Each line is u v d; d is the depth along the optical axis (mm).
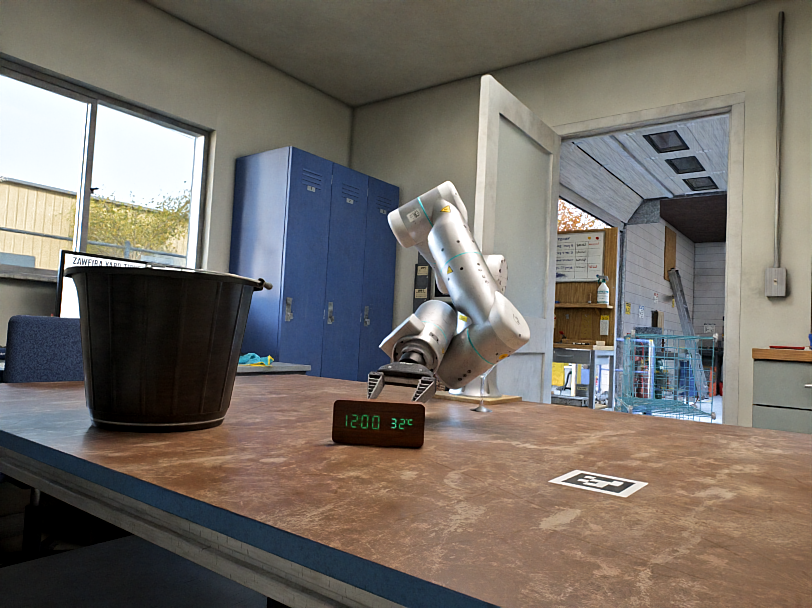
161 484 656
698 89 2680
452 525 565
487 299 1217
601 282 4958
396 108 3762
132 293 928
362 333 3401
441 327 1206
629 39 2888
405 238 1423
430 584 432
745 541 562
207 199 3137
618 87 2904
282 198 2968
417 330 1142
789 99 2463
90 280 948
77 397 1345
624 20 2757
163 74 2888
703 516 639
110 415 953
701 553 522
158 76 2867
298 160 2991
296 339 2992
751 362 2477
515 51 3105
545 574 457
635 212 8665
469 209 3375
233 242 3186
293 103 3568
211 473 716
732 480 827
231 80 3207
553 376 12550
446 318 1244
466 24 2863
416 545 506
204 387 992
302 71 3477
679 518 627
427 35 2987
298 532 523
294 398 1544
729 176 2591
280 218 2966
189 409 978
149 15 2827
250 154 3314
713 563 499
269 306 2968
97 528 2215
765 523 625
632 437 1174
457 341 1233
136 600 1396
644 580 455
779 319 2428
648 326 10072
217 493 632
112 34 2686
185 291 949
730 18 2621
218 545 613
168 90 2910
